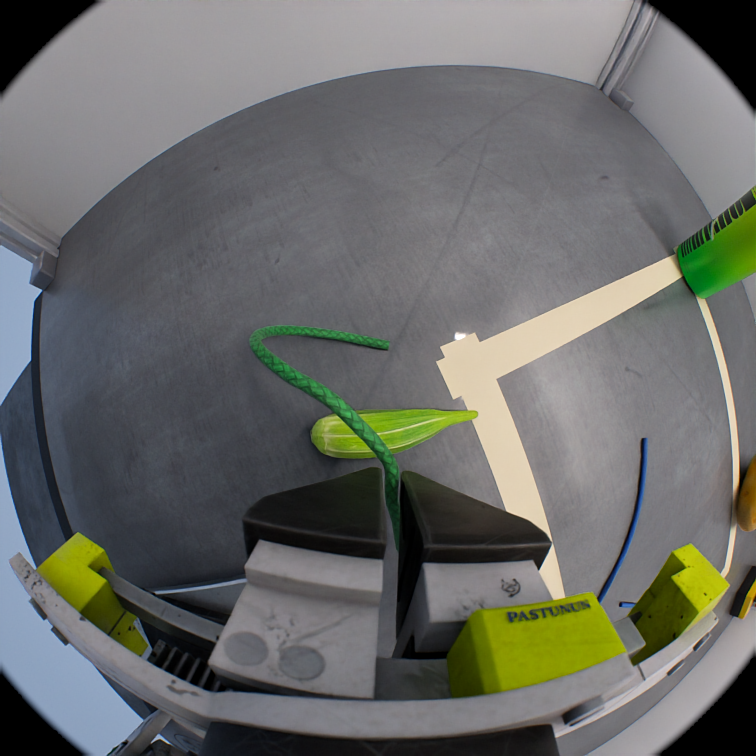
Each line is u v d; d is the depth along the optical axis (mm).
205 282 175
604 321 165
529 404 160
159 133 174
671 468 150
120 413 166
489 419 160
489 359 164
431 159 183
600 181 181
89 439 165
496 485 155
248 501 158
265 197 182
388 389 164
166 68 108
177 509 158
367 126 190
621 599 138
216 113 190
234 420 164
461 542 51
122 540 155
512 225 174
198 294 174
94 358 173
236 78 160
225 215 182
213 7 65
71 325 178
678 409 155
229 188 185
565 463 155
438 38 164
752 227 58
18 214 110
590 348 163
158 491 159
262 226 179
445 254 172
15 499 1044
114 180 189
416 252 173
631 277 168
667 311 165
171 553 154
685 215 178
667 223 176
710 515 139
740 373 154
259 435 162
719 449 147
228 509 157
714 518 137
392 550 153
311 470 159
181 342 171
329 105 196
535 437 158
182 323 172
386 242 174
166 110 154
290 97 200
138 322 174
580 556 146
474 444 159
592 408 158
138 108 131
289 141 190
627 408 157
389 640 144
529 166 182
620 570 142
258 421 163
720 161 99
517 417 160
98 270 183
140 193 192
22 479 1064
